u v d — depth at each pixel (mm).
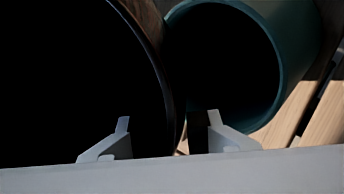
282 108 283
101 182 100
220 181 97
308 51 207
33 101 199
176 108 126
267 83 265
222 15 266
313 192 90
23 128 195
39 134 198
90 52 187
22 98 196
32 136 196
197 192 94
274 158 104
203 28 249
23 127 195
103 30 177
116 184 99
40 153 194
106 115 197
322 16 242
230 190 93
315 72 258
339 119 262
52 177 104
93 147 132
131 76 183
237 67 281
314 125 274
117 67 185
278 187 93
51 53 192
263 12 172
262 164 102
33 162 189
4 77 190
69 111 202
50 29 184
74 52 189
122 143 139
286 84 174
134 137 144
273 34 168
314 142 279
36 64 194
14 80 193
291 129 286
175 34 218
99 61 187
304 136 282
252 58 274
